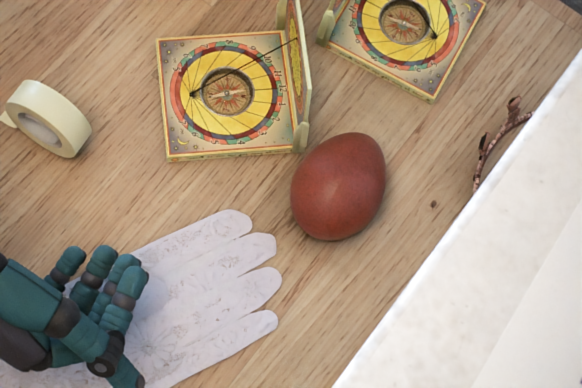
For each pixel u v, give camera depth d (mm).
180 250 798
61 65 840
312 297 798
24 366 665
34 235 795
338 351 787
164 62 840
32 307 644
